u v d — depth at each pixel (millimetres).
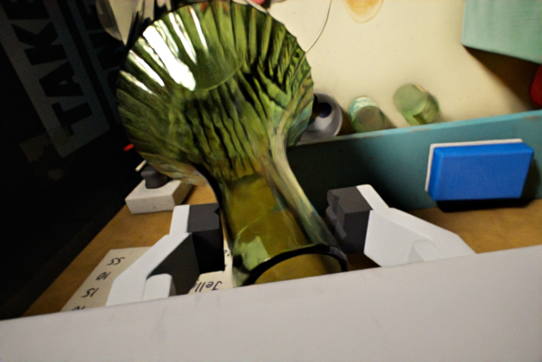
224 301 63
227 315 60
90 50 915
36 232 733
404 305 60
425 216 408
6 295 549
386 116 666
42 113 735
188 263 96
